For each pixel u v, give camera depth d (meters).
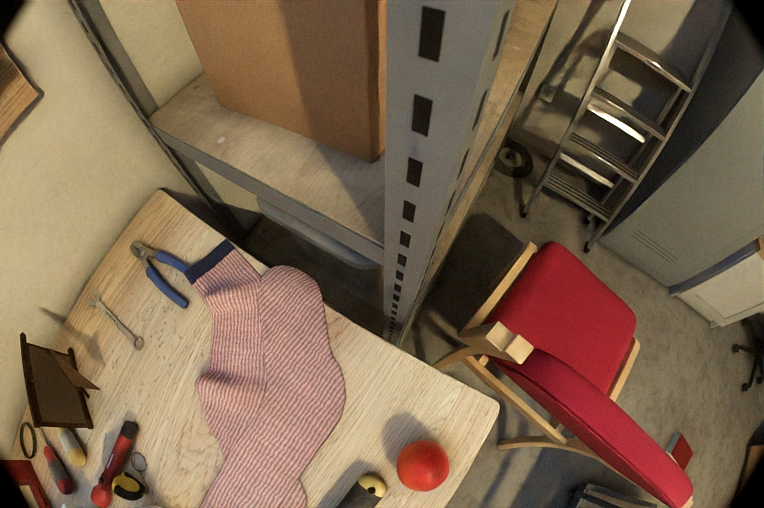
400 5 0.080
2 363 0.214
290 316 0.350
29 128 0.194
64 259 0.319
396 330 0.530
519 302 0.763
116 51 0.259
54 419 0.203
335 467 0.278
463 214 0.805
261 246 0.767
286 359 0.327
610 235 1.264
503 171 1.569
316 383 0.316
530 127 1.551
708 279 0.935
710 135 0.587
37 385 0.205
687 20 0.558
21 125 0.181
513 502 0.872
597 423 0.238
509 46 0.439
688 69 0.709
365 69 0.204
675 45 0.680
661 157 0.920
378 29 0.184
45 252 0.281
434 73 0.098
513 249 1.365
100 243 0.383
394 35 0.091
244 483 0.256
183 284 0.372
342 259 0.493
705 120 0.616
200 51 0.274
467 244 1.378
